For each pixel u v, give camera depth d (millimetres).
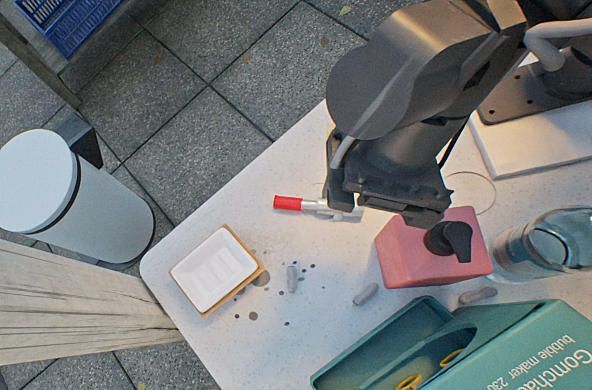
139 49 1748
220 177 1446
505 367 296
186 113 1570
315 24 1451
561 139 480
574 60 441
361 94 228
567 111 485
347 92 236
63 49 1605
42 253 432
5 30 1339
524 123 498
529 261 384
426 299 475
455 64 212
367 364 499
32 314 337
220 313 597
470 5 210
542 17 212
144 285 684
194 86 1588
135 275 1480
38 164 1001
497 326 325
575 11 190
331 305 541
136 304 571
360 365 501
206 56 1601
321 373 482
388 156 296
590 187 469
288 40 1477
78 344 481
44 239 1079
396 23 200
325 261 558
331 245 560
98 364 1448
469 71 213
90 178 1053
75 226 1061
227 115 1498
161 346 1374
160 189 1530
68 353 486
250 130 1446
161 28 1730
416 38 195
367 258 538
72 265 478
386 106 217
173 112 1595
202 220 646
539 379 288
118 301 518
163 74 1663
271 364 552
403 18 199
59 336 419
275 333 560
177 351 1348
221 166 1455
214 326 596
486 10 209
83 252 1276
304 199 591
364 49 217
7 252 368
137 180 1585
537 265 379
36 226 968
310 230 576
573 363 283
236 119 1479
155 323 642
